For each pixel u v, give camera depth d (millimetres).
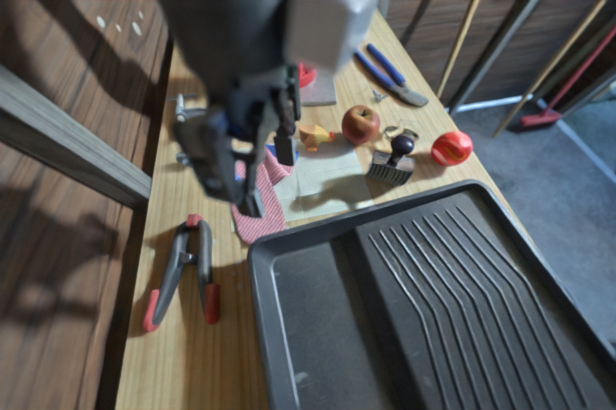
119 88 413
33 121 222
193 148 119
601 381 209
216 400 249
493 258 266
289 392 236
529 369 221
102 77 377
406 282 271
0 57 240
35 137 232
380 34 582
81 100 329
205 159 131
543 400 210
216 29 102
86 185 312
